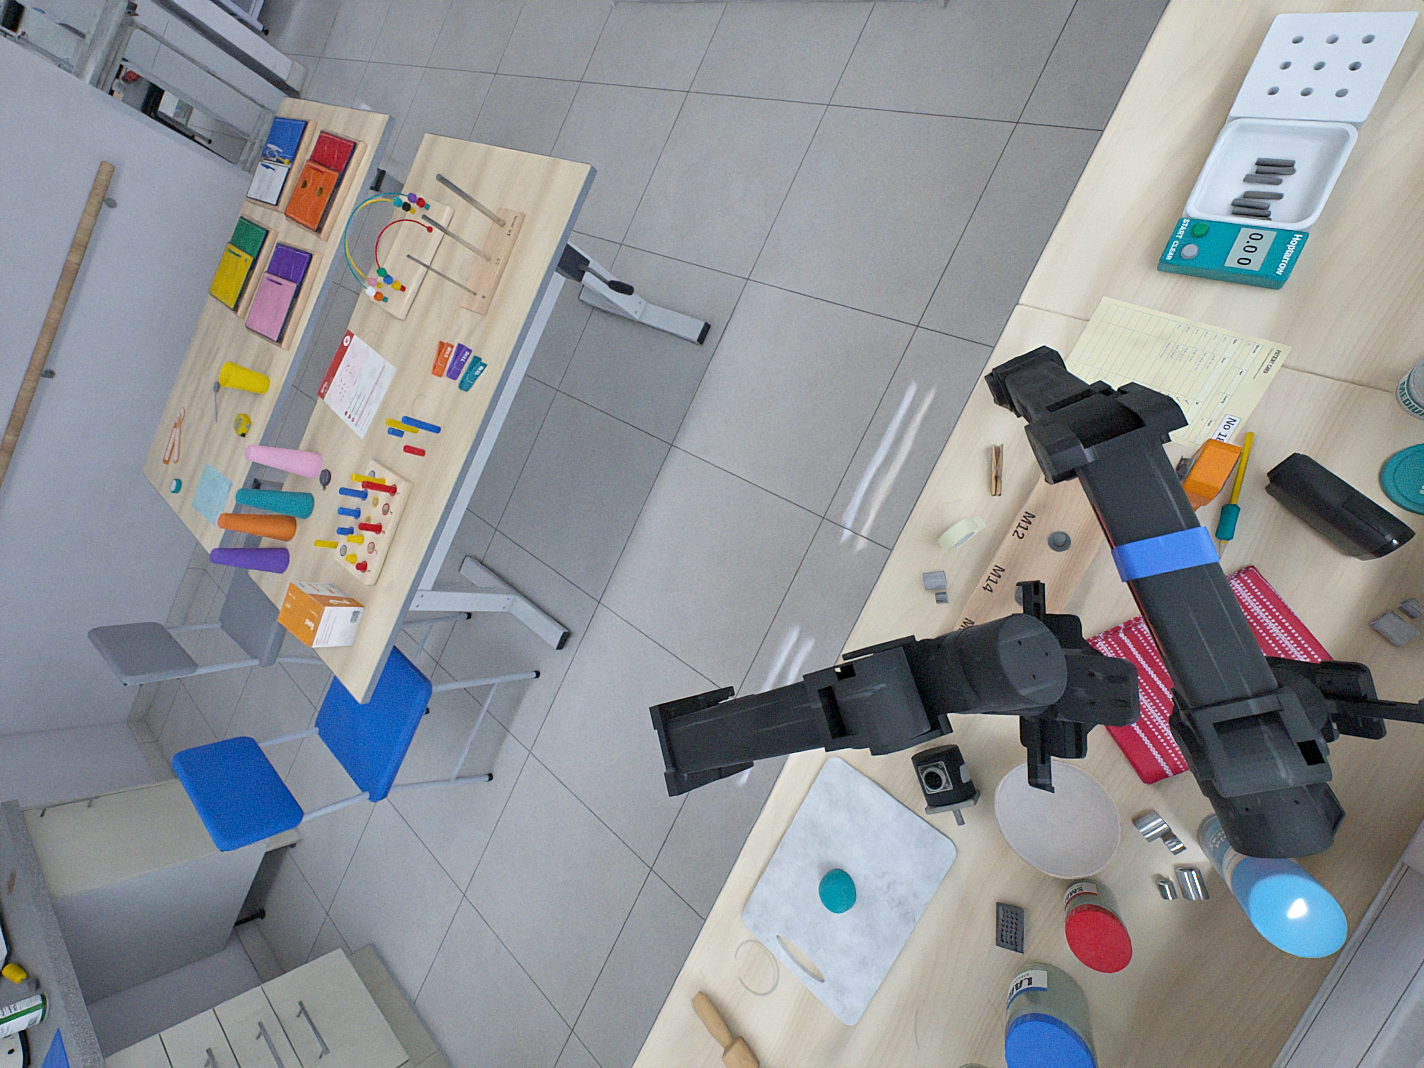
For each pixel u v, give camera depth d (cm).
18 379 264.4
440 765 237.8
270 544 180.9
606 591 211.4
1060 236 85.3
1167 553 42.5
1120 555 44.2
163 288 288.5
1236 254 72.9
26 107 236.3
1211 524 72.8
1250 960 65.9
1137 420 48.6
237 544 337.1
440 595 197.8
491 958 212.6
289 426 328.4
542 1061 196.9
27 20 780.0
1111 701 42.5
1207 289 76.3
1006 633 41.5
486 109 284.2
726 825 178.4
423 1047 214.9
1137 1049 69.3
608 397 223.5
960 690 42.7
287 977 210.4
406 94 319.5
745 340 198.9
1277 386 71.7
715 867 178.2
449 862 228.4
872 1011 82.8
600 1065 186.8
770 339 194.5
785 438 187.0
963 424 88.0
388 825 247.1
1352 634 65.7
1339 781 64.6
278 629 225.6
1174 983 68.6
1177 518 42.5
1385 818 62.6
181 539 336.9
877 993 82.8
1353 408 68.2
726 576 190.0
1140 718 72.4
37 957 186.9
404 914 235.7
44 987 181.8
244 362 192.4
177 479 200.6
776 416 189.6
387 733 186.5
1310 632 66.2
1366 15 70.3
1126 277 80.7
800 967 87.3
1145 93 82.8
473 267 153.5
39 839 216.5
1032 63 167.4
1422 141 68.7
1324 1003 55.9
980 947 77.9
